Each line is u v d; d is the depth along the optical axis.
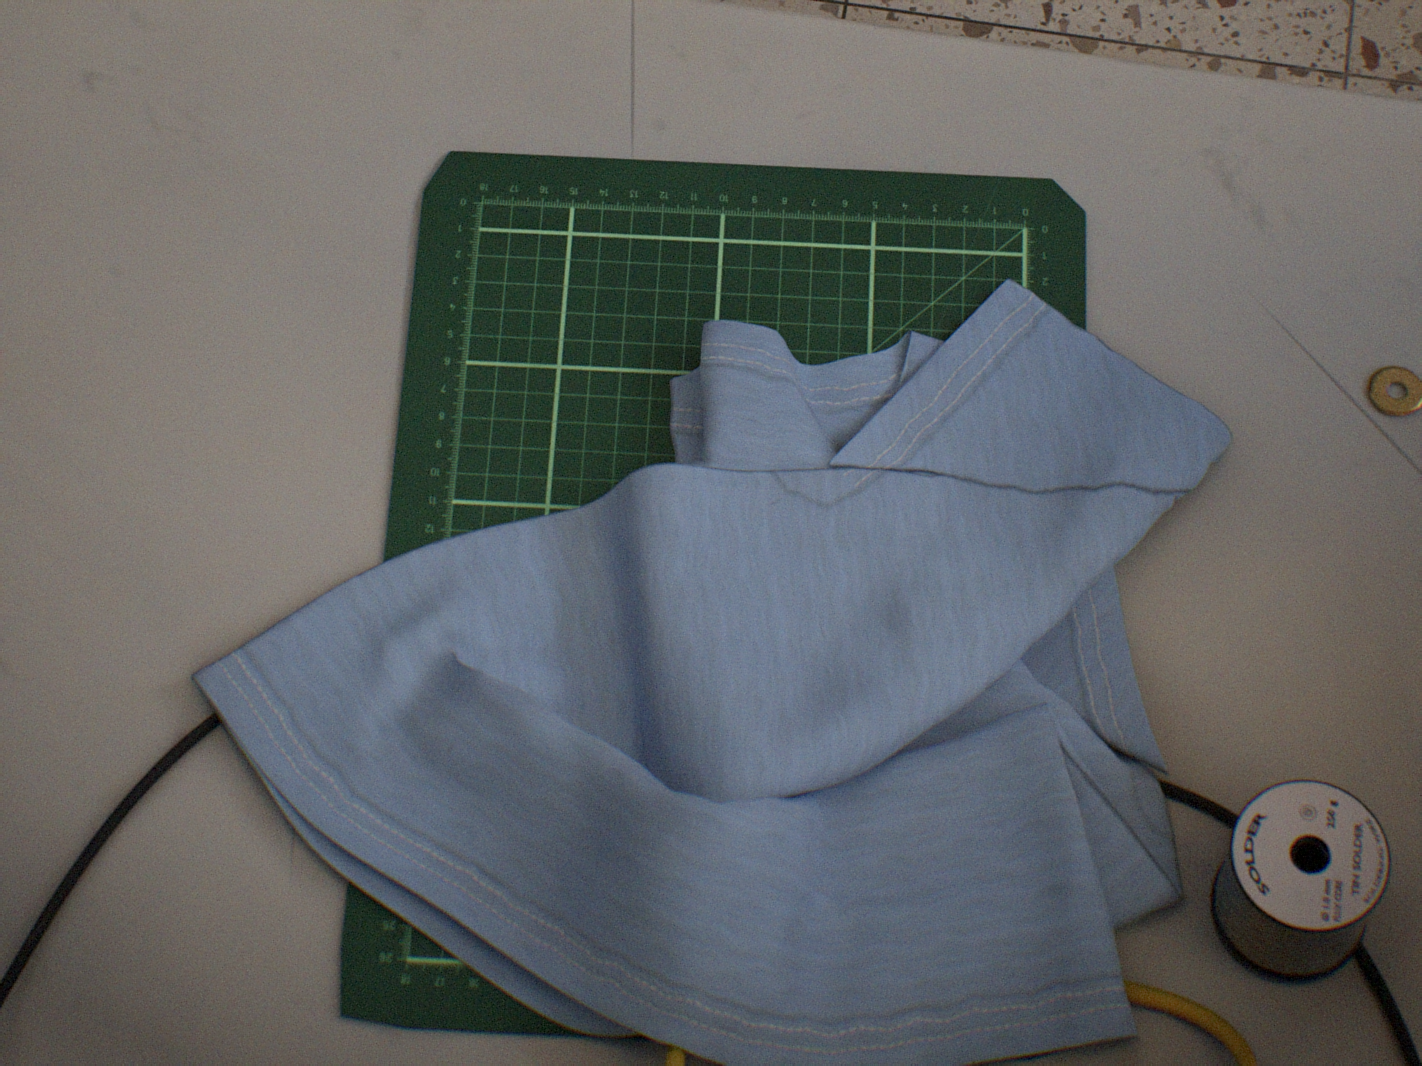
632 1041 1.064
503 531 1.144
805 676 1.093
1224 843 1.096
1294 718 1.117
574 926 1.061
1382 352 1.183
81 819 1.099
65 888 1.083
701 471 1.133
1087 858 1.070
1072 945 1.061
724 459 1.142
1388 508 1.154
